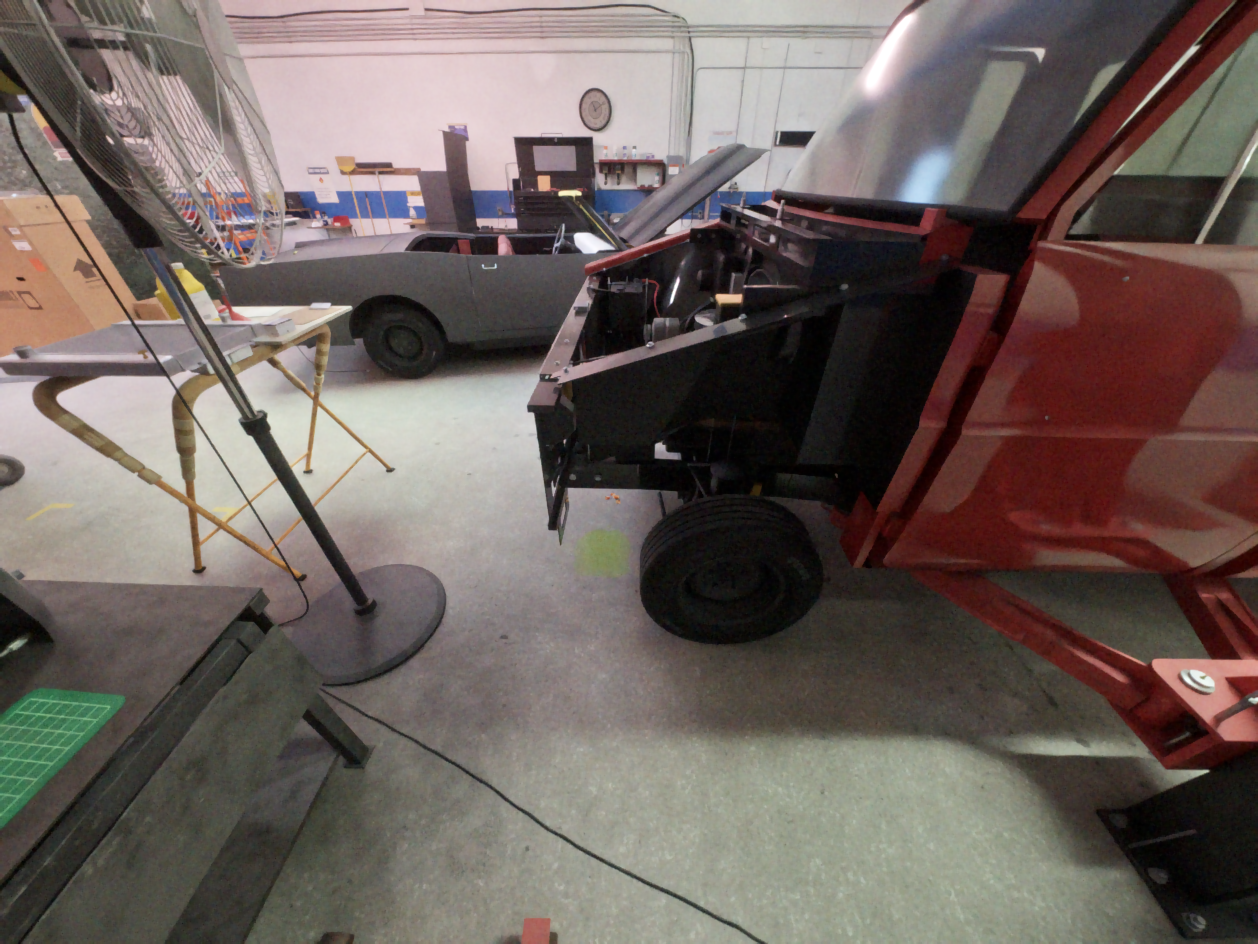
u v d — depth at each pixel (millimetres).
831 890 1198
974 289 879
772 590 1636
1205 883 1131
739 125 6286
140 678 850
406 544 2323
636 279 2373
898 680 1704
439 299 3780
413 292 3706
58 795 686
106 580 2105
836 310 1069
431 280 3697
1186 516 1156
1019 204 828
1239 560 1332
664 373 1191
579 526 2446
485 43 5826
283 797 1265
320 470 2898
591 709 1610
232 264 999
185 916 1054
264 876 1119
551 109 6240
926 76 2349
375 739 1520
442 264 3670
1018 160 2052
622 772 1440
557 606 1994
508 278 3829
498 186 6846
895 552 1299
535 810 1352
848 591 2069
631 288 2268
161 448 3128
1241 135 2710
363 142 6539
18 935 622
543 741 1518
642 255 2379
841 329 1063
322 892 1190
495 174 6748
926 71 2349
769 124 6267
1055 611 1973
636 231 4288
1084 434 1007
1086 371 930
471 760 1467
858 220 1170
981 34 1812
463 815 1340
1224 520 1161
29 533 2379
